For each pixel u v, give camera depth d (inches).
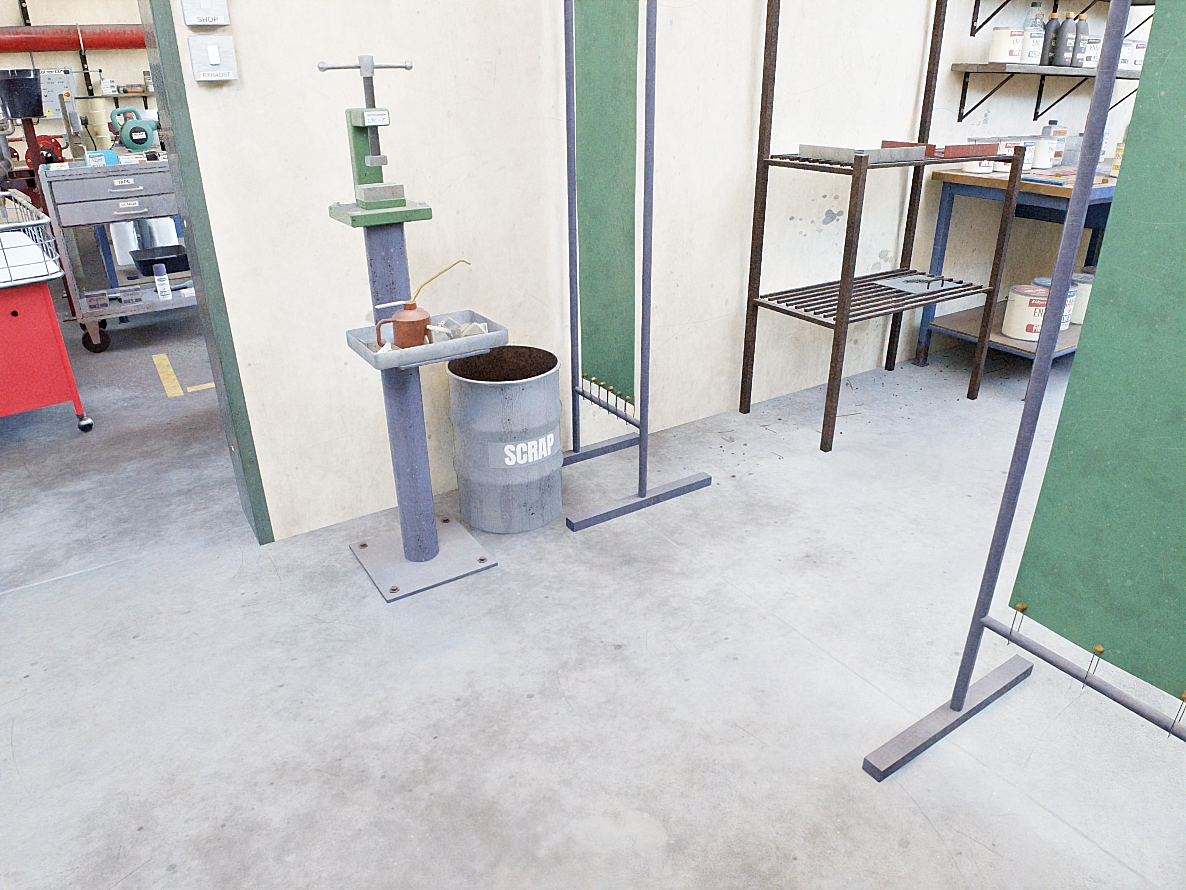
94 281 199.90
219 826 51.61
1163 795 52.78
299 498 84.43
